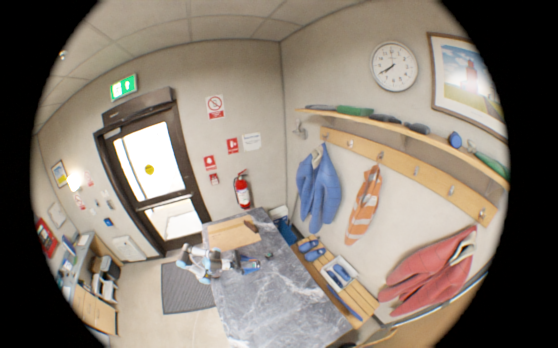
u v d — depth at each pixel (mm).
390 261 702
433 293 205
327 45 774
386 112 614
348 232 941
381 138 700
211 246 1231
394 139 617
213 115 1328
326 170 1077
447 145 218
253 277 956
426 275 307
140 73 792
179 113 1166
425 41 195
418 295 318
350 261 1143
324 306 671
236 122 1466
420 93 376
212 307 1120
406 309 332
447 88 217
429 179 434
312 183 1344
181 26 571
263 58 1270
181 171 1501
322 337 453
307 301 733
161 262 1591
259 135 1640
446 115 279
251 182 1850
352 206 1056
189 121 1245
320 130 1179
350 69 716
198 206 1770
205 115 1295
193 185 1509
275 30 945
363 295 818
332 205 1126
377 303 685
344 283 994
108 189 986
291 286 864
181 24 546
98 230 971
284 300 764
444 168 348
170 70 939
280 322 606
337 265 1166
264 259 1111
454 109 222
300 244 1523
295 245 1518
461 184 245
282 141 1805
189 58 970
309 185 1337
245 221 1452
